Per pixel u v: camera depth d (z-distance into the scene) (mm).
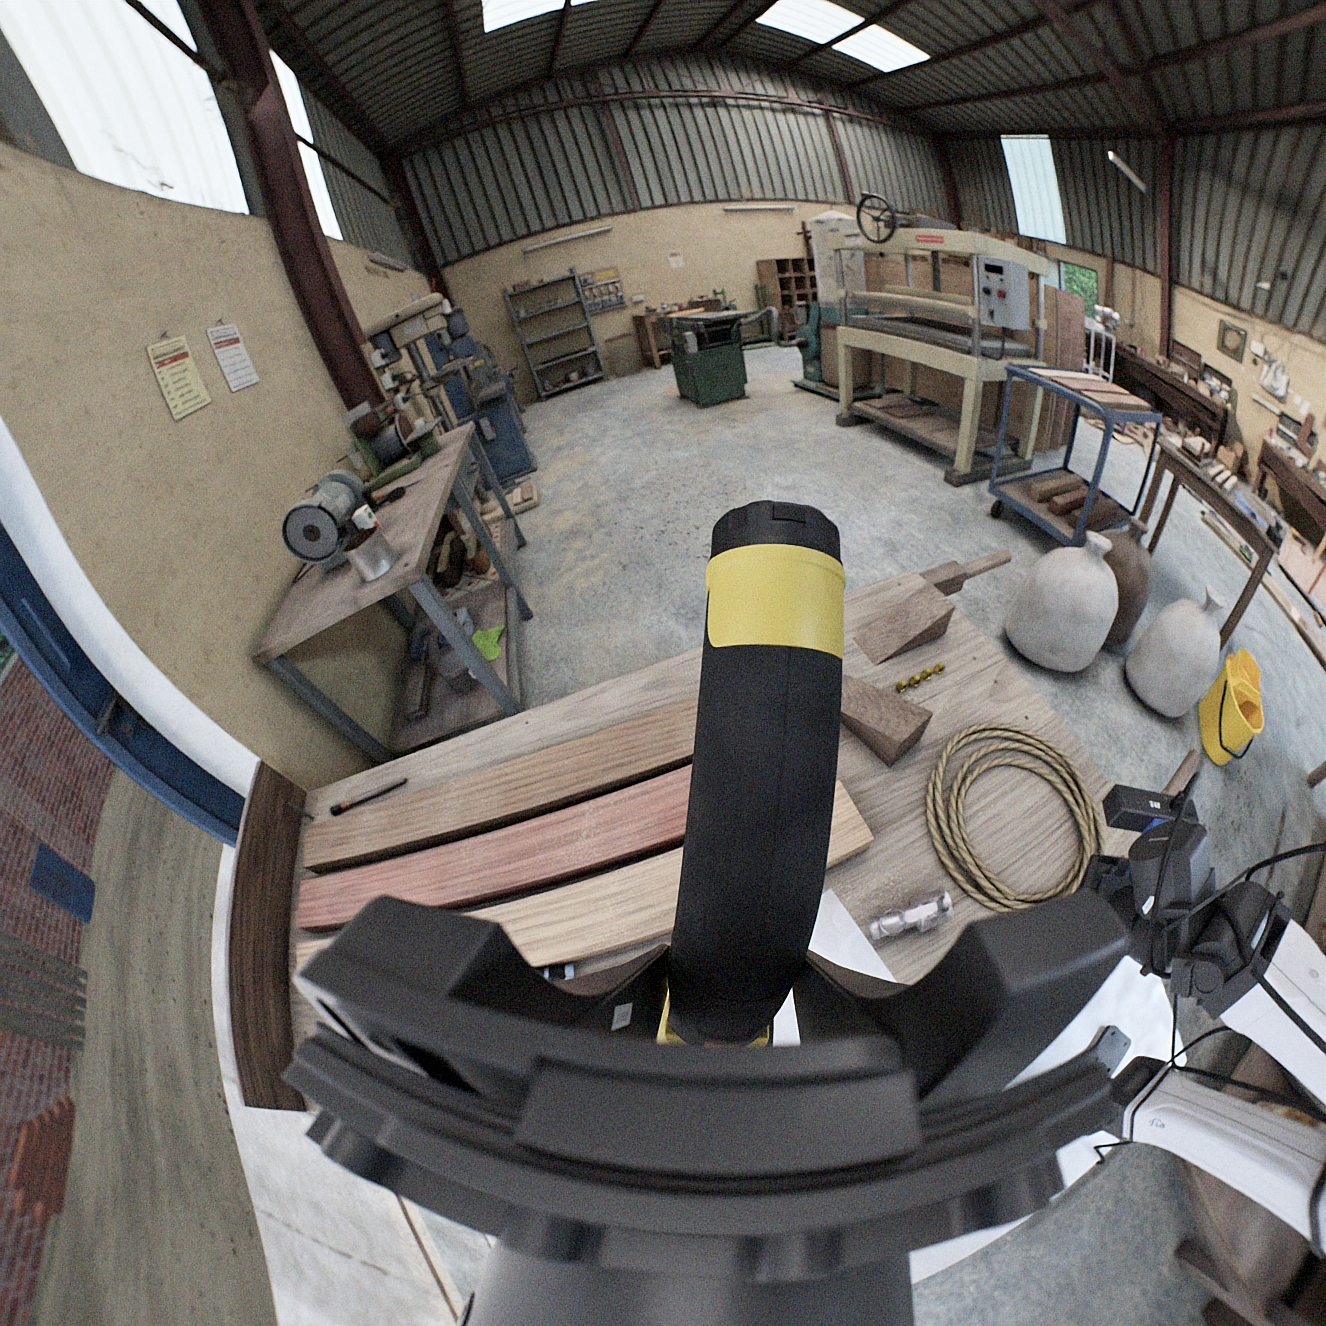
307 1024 396
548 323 4852
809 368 3323
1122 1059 132
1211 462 600
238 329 716
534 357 5159
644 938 444
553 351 5174
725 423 3079
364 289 1851
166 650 535
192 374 547
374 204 2112
